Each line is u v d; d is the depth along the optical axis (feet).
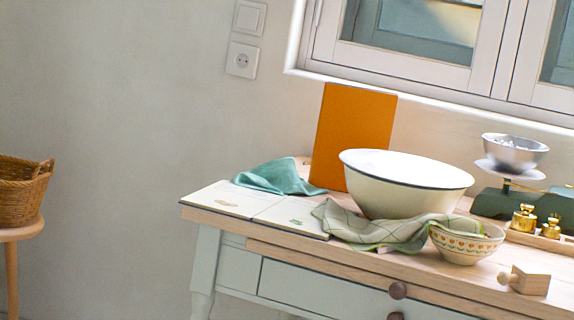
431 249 6.968
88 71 9.726
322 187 8.052
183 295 9.704
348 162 7.229
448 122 8.601
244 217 6.912
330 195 7.896
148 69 9.504
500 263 6.918
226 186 7.544
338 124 7.945
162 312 9.809
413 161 7.680
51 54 9.841
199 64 9.318
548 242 7.378
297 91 9.027
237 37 9.153
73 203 9.986
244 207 7.097
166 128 9.523
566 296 6.472
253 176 7.703
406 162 7.659
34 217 9.426
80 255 10.040
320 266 6.775
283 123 9.114
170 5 9.337
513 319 6.376
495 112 8.675
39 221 9.401
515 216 7.487
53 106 9.913
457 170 7.528
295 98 9.043
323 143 7.985
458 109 8.570
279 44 9.025
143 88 9.549
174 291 9.732
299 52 9.216
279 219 6.940
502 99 8.664
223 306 9.573
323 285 6.897
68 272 10.116
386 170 7.395
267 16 9.028
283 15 8.975
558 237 7.446
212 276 7.141
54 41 9.810
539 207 7.865
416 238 6.747
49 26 9.806
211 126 9.362
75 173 9.931
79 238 10.017
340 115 7.931
